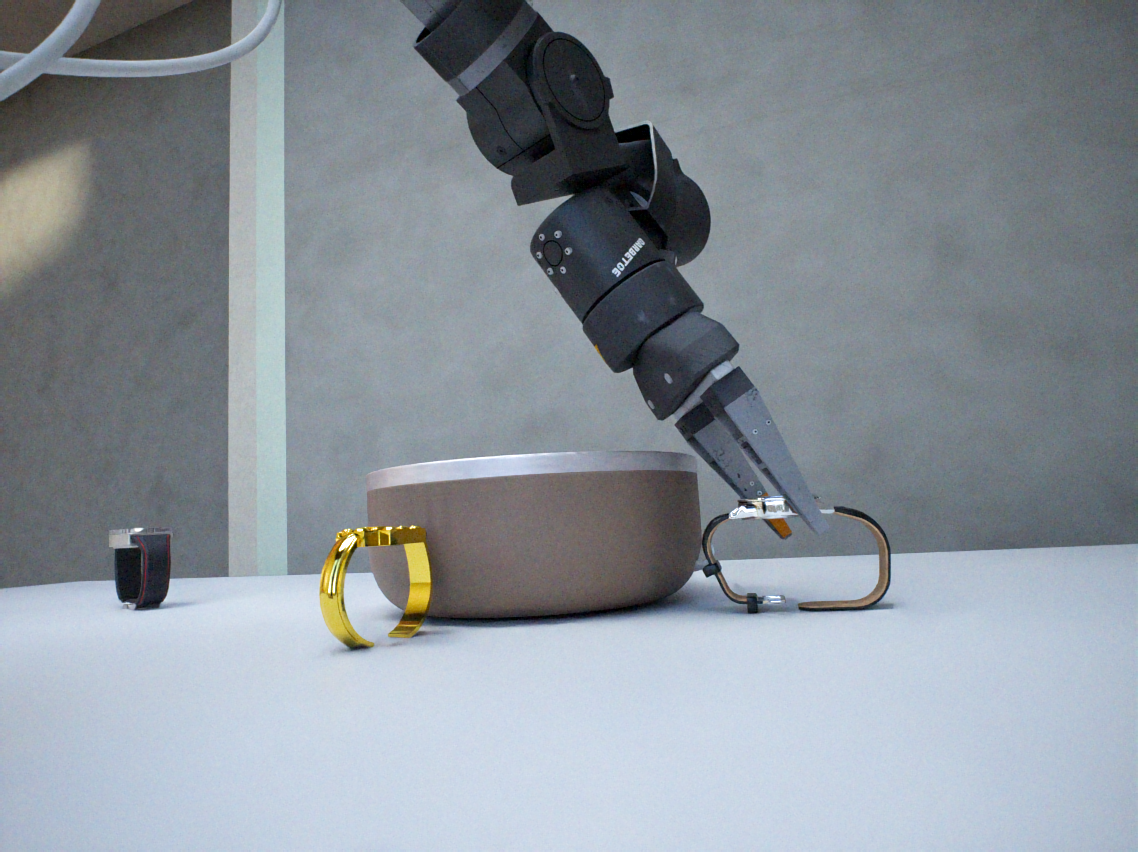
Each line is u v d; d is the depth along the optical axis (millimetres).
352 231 1294
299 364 1311
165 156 2512
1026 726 156
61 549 2522
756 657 250
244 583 857
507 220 1174
